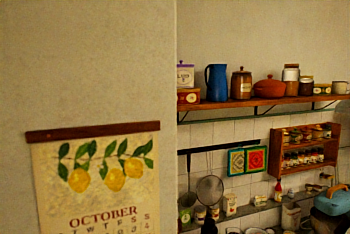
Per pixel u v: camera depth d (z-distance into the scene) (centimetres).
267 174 150.8
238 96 117.3
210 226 111.0
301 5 139.1
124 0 51.7
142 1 53.1
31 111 48.8
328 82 158.0
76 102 51.6
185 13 114.5
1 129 47.4
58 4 47.3
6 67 46.0
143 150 58.7
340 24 153.1
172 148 61.9
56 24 47.8
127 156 57.4
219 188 131.9
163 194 63.3
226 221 135.5
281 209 150.5
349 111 154.0
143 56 55.2
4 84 46.3
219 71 110.2
